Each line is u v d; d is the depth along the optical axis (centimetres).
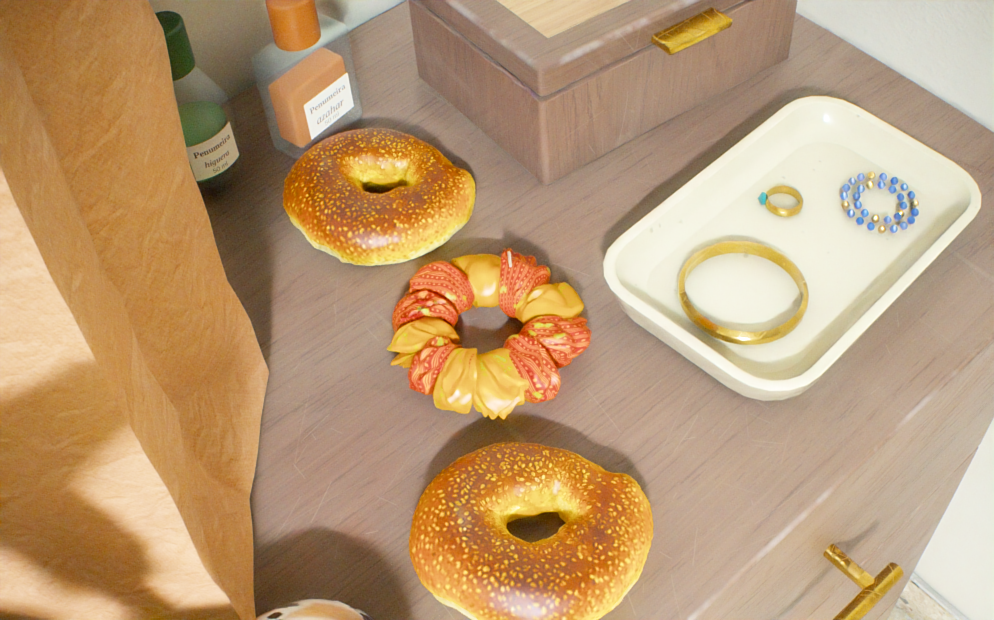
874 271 59.2
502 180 64.7
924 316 58.4
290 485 54.4
